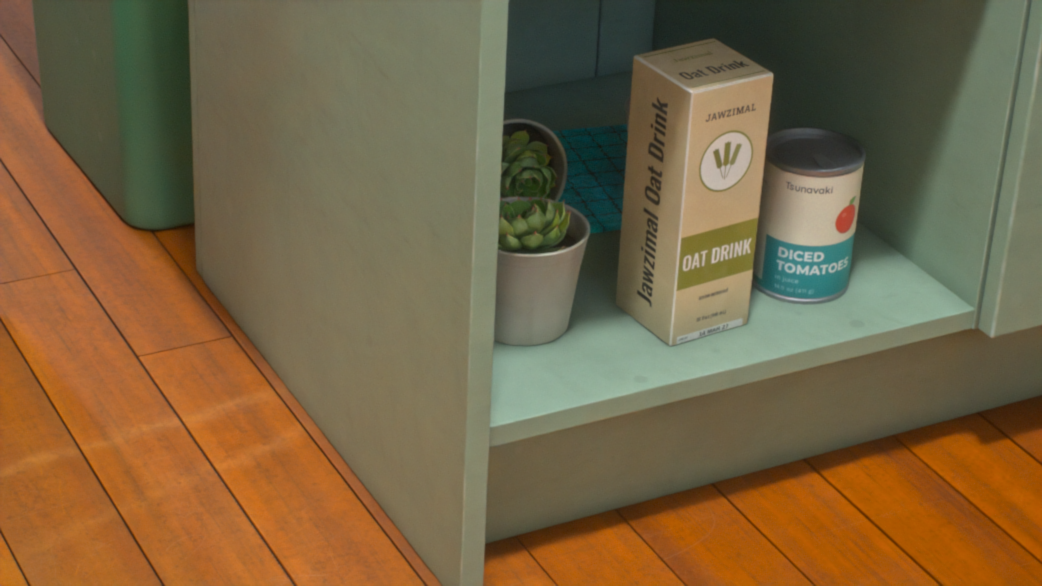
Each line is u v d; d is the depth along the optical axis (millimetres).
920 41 1681
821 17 1791
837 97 1793
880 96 1740
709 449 1677
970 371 1773
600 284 1692
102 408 1750
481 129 1373
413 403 1552
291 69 1640
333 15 1546
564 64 2007
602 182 1833
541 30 1979
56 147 2145
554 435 1598
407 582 1572
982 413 1799
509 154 1714
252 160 1756
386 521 1634
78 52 2018
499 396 1548
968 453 1747
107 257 1961
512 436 1527
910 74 1700
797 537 1639
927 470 1723
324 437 1727
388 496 1630
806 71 1825
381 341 1583
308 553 1596
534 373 1577
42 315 1869
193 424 1736
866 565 1613
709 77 1541
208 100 1824
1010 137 1611
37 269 1937
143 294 1907
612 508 1658
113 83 1944
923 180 1711
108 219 2022
